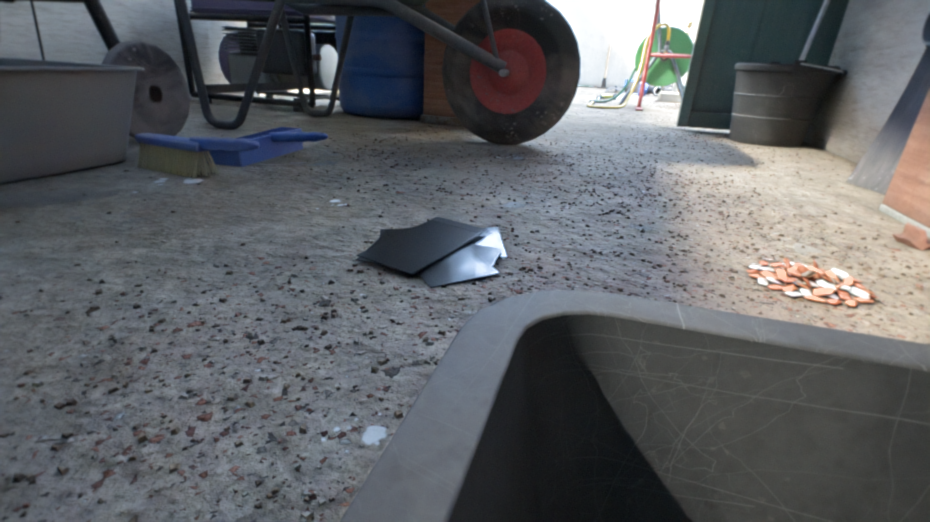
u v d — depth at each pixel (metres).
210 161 0.891
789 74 1.527
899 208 0.834
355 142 1.313
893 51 1.309
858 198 0.970
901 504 0.138
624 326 0.152
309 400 0.324
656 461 0.155
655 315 0.152
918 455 0.135
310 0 1.272
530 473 0.139
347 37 1.639
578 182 0.987
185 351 0.369
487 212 0.755
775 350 0.141
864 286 0.553
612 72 6.518
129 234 0.591
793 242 0.689
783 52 1.839
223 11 1.907
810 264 0.610
